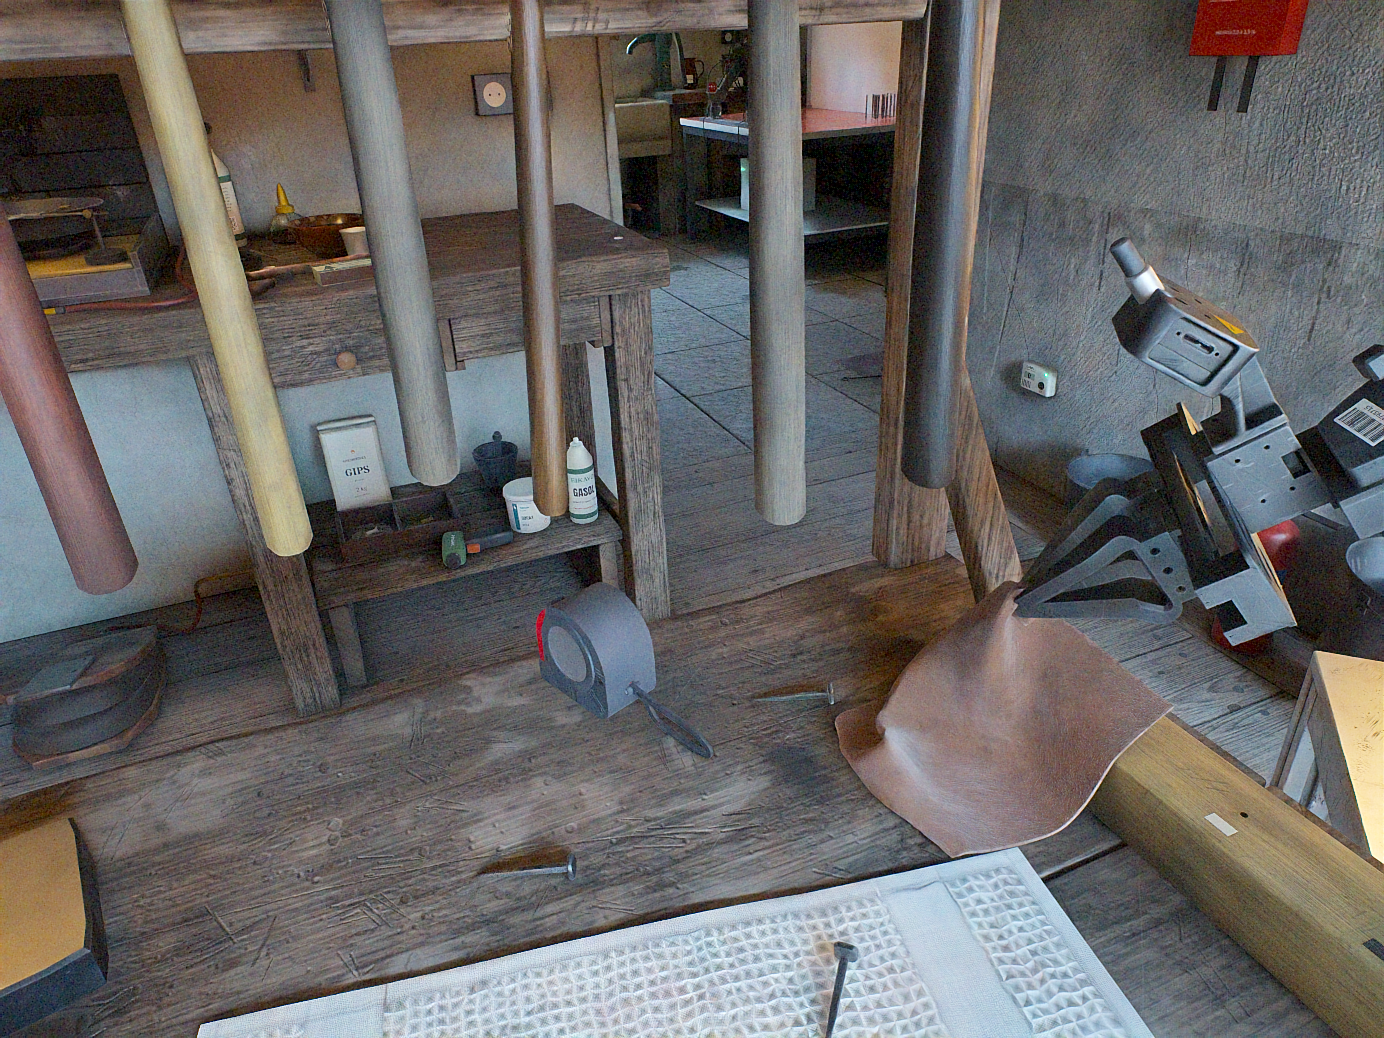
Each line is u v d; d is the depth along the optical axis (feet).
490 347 5.656
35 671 6.080
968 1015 1.240
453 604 7.412
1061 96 7.572
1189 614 6.855
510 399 7.996
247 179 6.560
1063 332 8.093
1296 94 5.871
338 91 6.554
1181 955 1.314
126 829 1.616
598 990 1.294
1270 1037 1.207
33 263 5.255
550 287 1.287
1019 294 8.490
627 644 1.775
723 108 19.869
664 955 1.337
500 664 1.989
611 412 6.409
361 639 7.027
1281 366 6.348
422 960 1.359
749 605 2.150
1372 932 1.180
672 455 9.826
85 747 5.900
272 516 1.272
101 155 6.038
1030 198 8.114
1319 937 1.194
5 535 6.905
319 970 1.352
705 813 1.587
